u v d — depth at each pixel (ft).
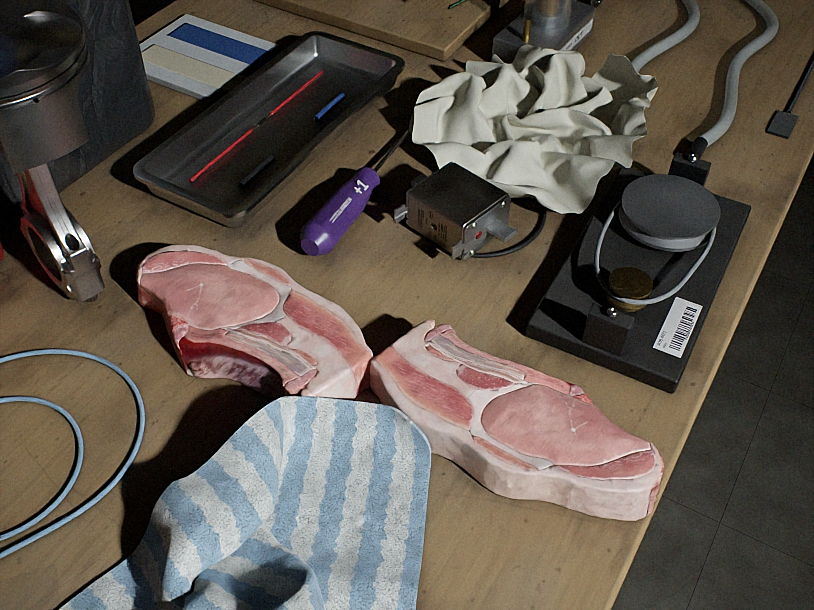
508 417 1.452
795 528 4.542
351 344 1.560
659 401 1.582
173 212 1.926
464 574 1.352
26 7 1.408
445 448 1.470
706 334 1.694
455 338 1.572
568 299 1.700
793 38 2.453
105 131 2.004
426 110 2.067
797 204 6.318
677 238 1.741
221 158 2.043
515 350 1.662
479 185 1.831
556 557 1.372
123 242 1.858
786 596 4.288
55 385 1.596
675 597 4.280
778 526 4.549
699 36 2.457
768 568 4.388
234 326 1.596
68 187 1.981
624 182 1.948
